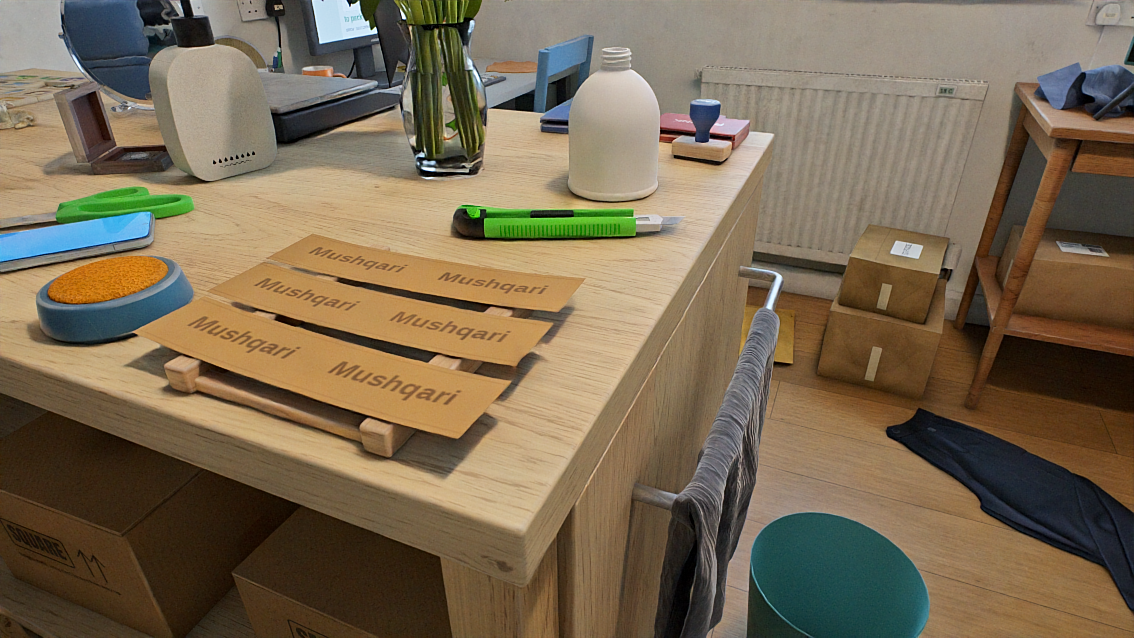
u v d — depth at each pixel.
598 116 0.578
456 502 0.286
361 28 1.918
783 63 2.073
